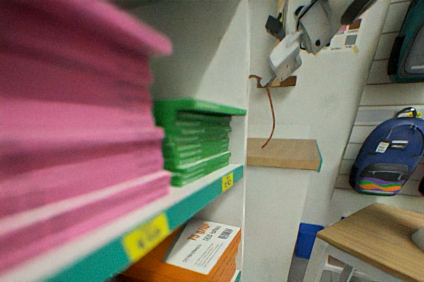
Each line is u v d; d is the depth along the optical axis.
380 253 0.396
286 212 0.548
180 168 0.275
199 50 0.372
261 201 0.559
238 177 0.442
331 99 1.074
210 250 0.446
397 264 0.365
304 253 1.480
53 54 0.118
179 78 0.412
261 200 0.557
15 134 0.108
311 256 0.515
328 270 1.388
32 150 0.117
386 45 0.887
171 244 0.467
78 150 0.147
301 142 0.885
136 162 0.203
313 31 0.430
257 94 1.189
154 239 0.204
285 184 0.507
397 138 0.890
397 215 0.563
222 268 0.453
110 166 0.178
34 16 0.108
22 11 0.103
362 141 1.106
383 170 0.963
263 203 0.560
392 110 0.990
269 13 0.985
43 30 0.112
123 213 0.196
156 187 0.234
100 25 0.125
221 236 0.502
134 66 0.171
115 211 0.188
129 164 0.195
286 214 0.551
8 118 0.112
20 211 0.126
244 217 0.561
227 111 0.302
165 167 0.283
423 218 0.545
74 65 0.135
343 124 1.113
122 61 0.161
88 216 0.163
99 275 0.151
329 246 0.459
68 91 0.135
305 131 1.076
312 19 0.421
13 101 0.113
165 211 0.214
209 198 0.316
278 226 0.582
